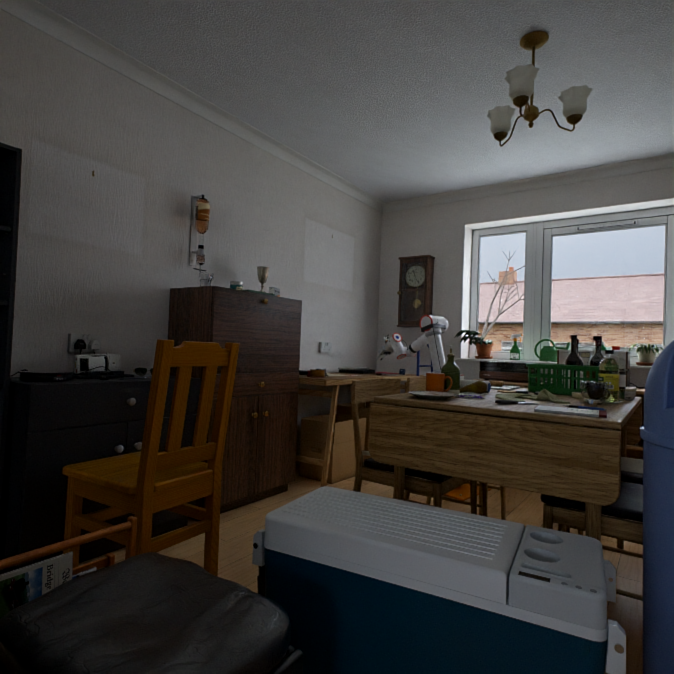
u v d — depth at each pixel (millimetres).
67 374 2029
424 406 1787
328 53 2383
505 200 4102
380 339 4737
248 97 2828
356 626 1179
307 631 1241
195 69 2568
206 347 1729
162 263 2724
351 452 3499
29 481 1810
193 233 2890
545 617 988
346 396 4308
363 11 2085
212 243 3019
